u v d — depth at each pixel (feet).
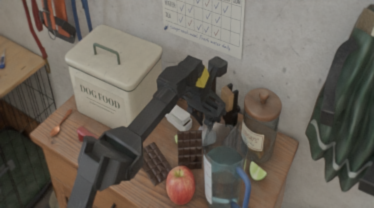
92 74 3.430
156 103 2.663
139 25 4.240
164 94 2.700
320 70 3.240
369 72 2.777
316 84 3.324
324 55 3.157
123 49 3.635
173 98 2.695
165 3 3.860
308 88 3.387
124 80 3.307
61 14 4.708
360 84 2.893
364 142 3.061
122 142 2.395
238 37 3.544
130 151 2.367
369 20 2.591
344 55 2.782
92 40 3.740
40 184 6.407
